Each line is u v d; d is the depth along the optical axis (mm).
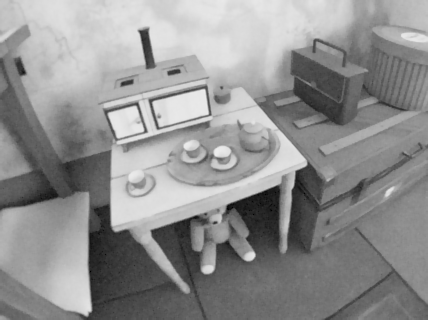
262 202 1054
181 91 569
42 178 724
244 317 640
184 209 462
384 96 917
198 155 574
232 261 811
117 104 481
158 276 724
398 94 873
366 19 1194
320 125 806
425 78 807
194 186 501
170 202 459
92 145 798
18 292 265
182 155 566
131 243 816
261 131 583
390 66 854
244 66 989
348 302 690
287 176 601
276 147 604
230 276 761
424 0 1087
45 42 563
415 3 1138
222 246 861
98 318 541
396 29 982
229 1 828
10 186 648
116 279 678
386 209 1021
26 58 544
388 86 889
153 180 496
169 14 746
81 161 798
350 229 920
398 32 939
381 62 885
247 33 924
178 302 656
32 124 542
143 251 797
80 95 700
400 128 801
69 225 604
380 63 891
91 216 794
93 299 591
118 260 743
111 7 637
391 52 829
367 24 1214
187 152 549
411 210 1008
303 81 867
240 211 1007
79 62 654
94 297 599
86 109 732
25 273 427
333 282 752
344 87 712
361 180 725
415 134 781
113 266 718
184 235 884
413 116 855
